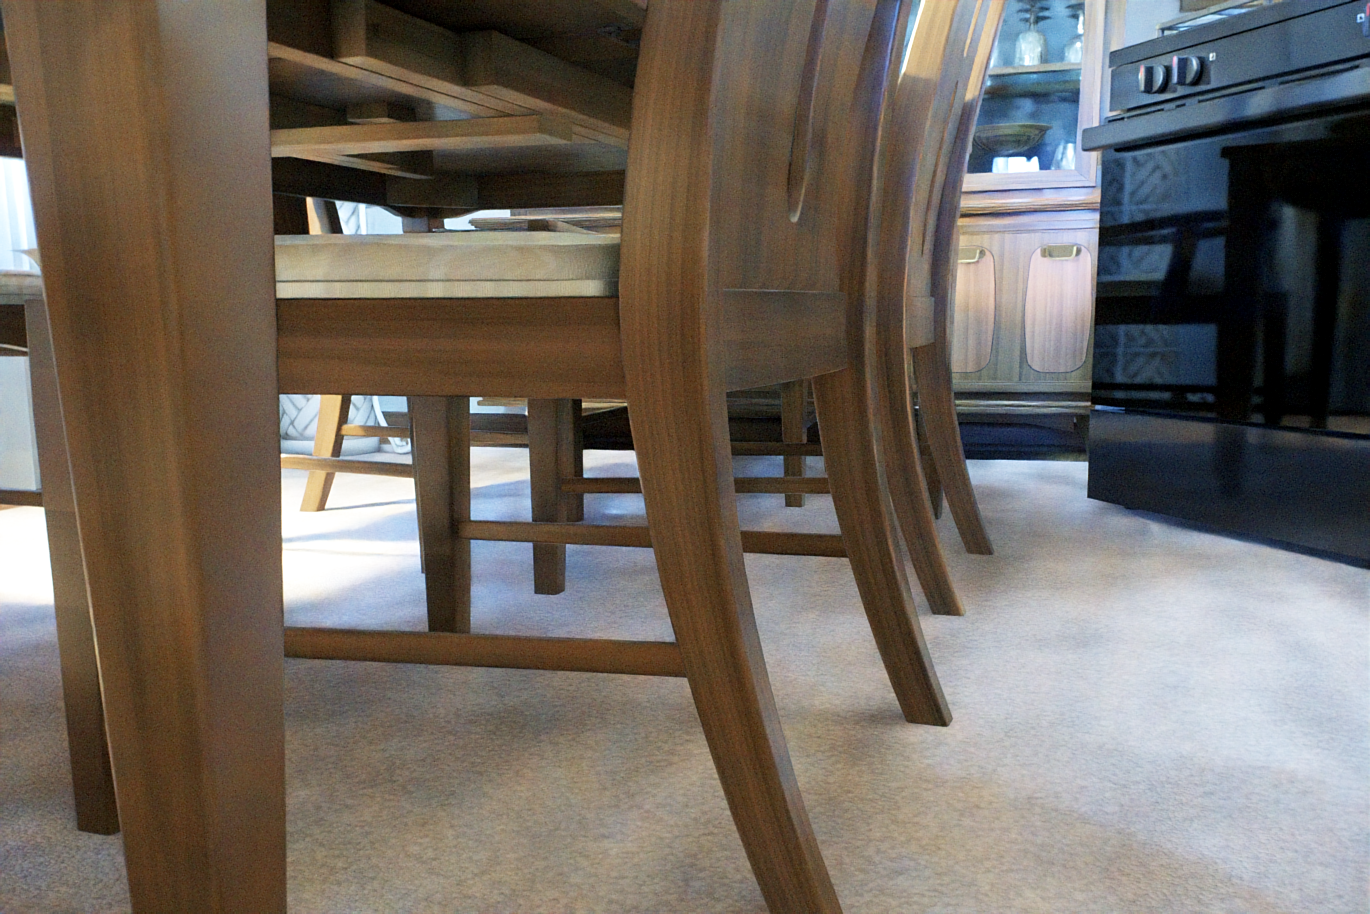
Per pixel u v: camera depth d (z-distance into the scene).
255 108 0.451
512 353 0.763
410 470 1.775
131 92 0.410
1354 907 0.784
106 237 0.424
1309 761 1.032
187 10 0.417
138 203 0.417
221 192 0.438
